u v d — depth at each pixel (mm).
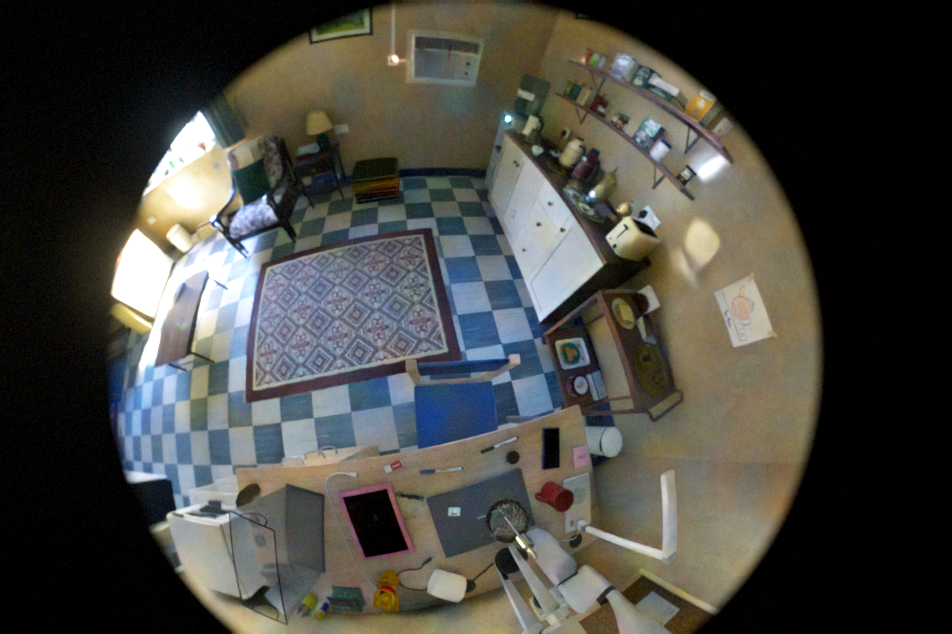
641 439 1168
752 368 462
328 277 1505
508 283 1759
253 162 945
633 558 423
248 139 863
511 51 776
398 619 389
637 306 987
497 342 1579
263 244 1495
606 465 1249
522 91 966
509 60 866
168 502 571
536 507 604
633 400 821
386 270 1604
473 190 2117
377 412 1299
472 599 471
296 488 492
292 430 1149
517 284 1773
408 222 1801
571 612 323
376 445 1213
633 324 927
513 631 312
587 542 581
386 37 547
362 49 592
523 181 1329
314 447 1151
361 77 833
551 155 1177
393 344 1442
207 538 290
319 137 1148
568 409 724
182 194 813
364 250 1630
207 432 956
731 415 565
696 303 718
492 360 665
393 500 534
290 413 1178
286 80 576
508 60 866
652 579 296
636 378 851
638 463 1067
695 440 764
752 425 449
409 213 1842
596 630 230
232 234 1130
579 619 282
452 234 1831
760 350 419
